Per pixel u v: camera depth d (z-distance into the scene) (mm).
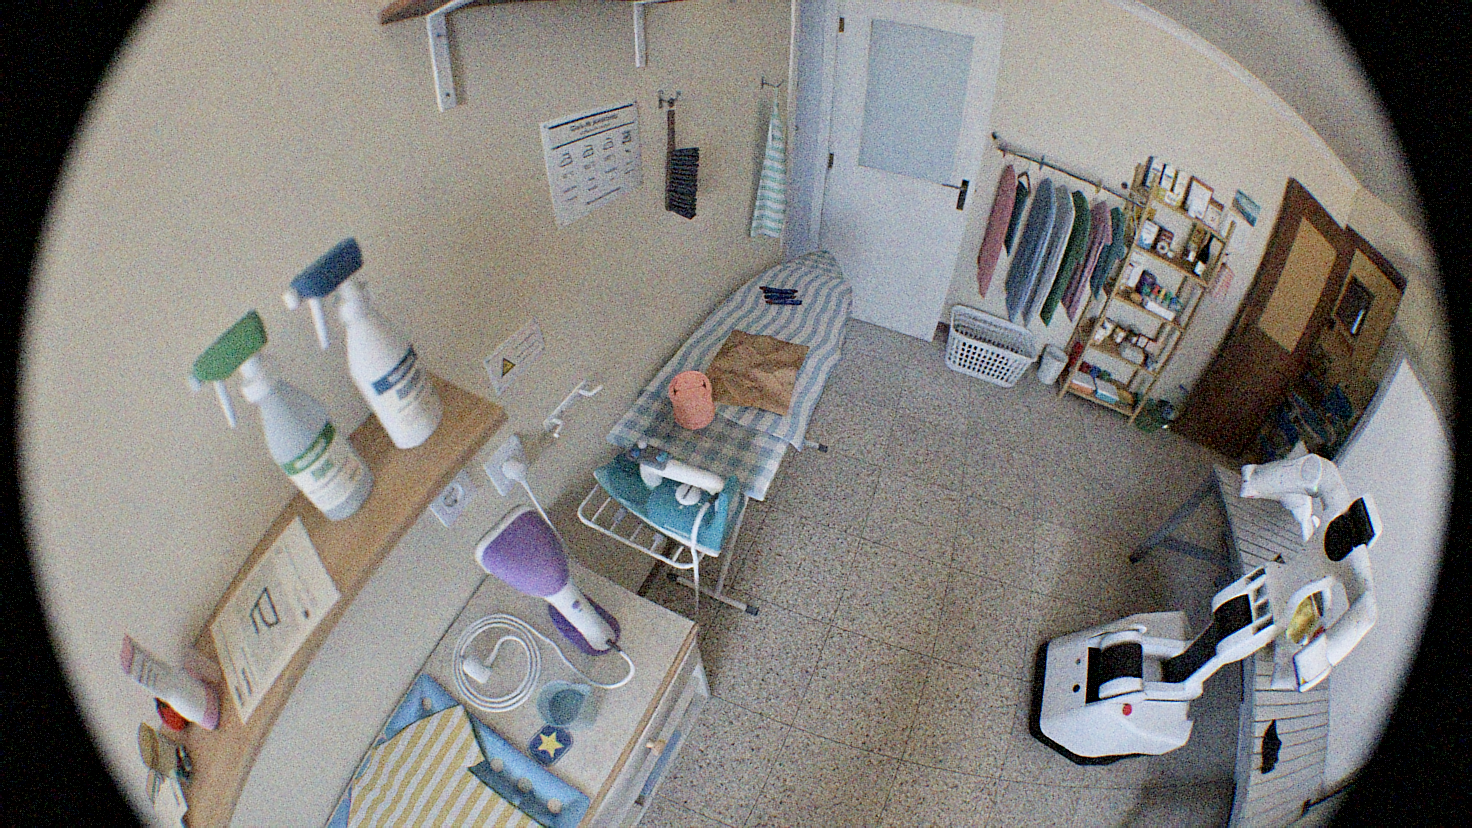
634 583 1472
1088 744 897
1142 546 1485
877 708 1270
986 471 1979
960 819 942
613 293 898
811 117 2213
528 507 551
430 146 404
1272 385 1465
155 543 156
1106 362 2314
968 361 2412
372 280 406
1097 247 1616
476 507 695
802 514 1837
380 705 507
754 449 935
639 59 661
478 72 408
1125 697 811
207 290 202
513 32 416
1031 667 1301
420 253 459
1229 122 925
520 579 481
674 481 797
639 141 778
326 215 315
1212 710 897
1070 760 961
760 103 1198
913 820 969
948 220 2138
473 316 583
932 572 1629
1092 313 2179
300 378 345
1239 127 892
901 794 1043
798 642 1456
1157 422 2050
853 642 1448
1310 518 553
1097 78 1305
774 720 1259
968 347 2515
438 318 524
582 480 1003
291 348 325
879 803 1029
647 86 727
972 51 1458
